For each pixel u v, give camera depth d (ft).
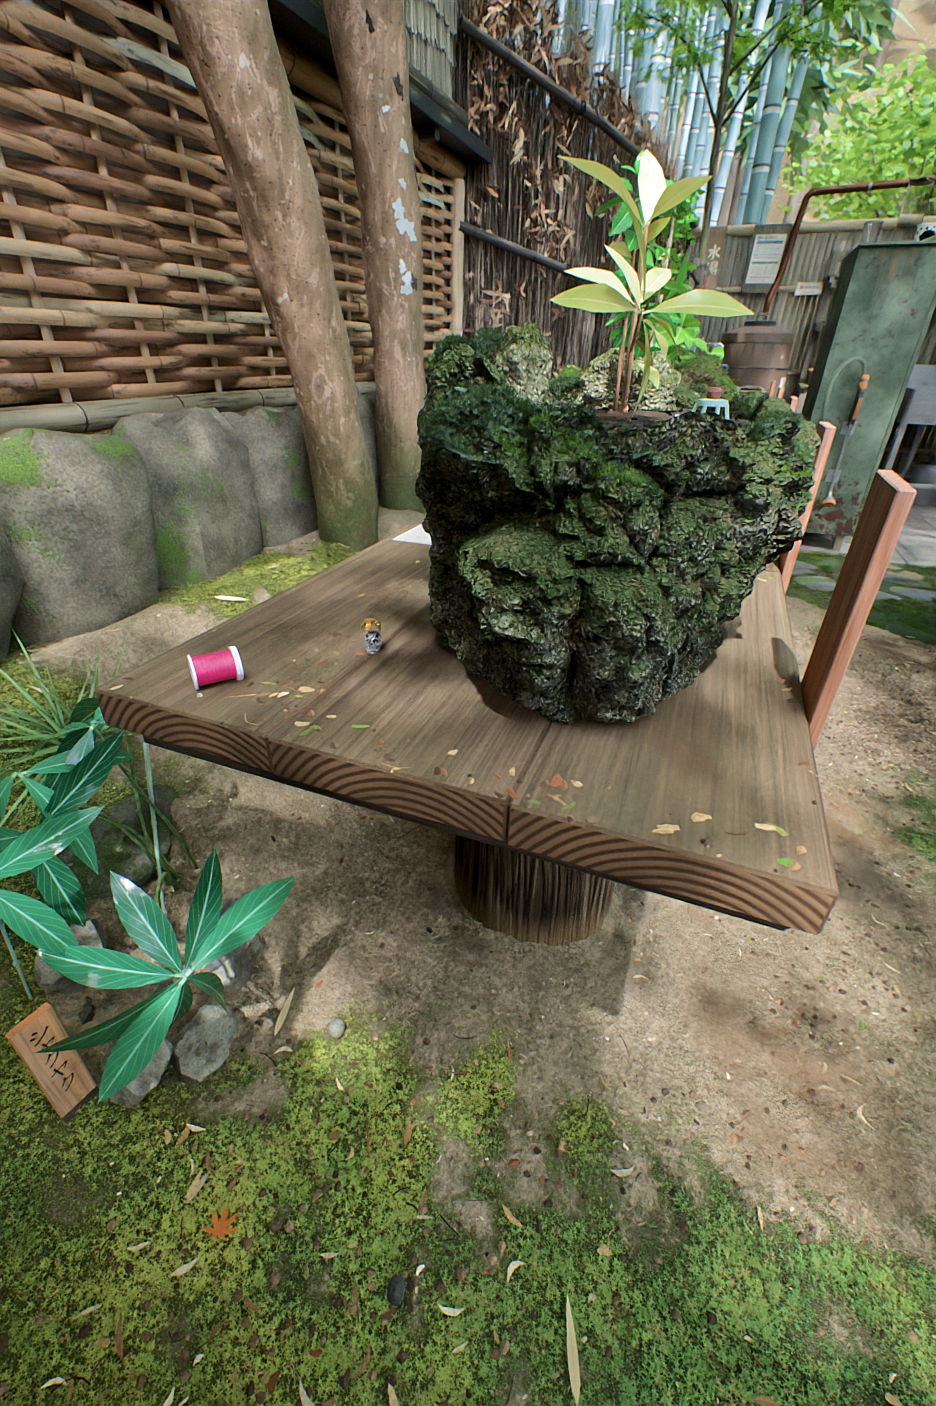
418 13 7.513
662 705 1.787
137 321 4.852
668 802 1.401
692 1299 2.329
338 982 3.454
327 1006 3.326
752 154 18.366
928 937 3.788
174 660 1.991
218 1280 2.341
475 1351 2.195
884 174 40.971
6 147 3.883
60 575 4.086
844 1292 2.348
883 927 3.848
